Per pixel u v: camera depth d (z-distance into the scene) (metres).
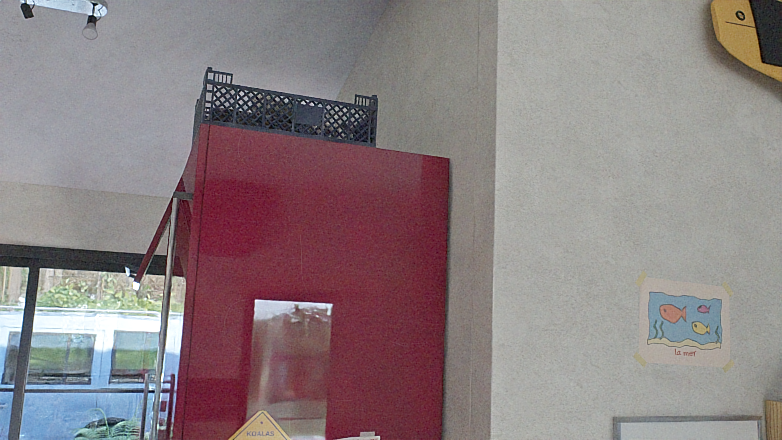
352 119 2.698
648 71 1.764
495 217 1.537
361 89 2.620
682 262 1.721
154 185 3.708
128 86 2.812
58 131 3.124
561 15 1.683
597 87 1.694
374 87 2.467
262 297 1.539
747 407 1.736
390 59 2.327
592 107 1.680
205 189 1.524
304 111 1.639
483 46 1.669
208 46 2.589
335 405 1.567
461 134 1.740
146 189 3.751
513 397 1.492
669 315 1.681
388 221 1.677
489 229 1.552
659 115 1.758
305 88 2.890
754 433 1.717
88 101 2.903
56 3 2.293
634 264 1.664
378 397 1.608
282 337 1.543
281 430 1.511
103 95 2.866
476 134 1.663
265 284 1.545
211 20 2.449
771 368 1.784
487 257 1.549
